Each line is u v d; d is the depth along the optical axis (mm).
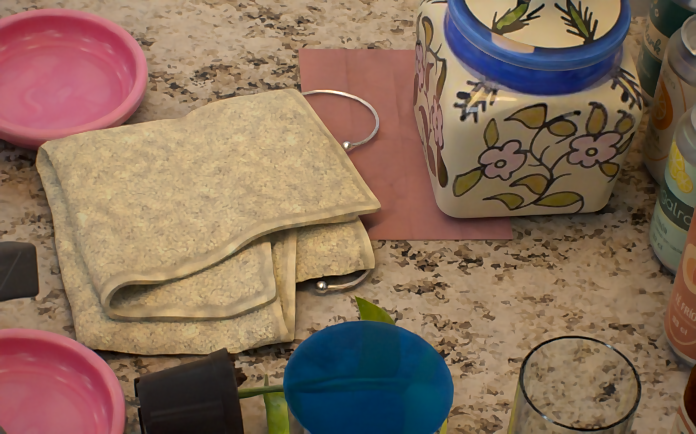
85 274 1178
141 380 1092
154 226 1193
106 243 1168
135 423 1130
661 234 1224
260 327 1167
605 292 1227
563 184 1239
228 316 1173
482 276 1229
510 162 1215
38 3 1374
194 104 1315
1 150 1272
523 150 1208
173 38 1359
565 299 1221
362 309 1115
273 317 1167
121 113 1262
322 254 1211
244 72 1341
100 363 1120
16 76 1309
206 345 1165
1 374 1135
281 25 1377
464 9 1185
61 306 1186
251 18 1379
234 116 1266
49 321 1177
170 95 1320
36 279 865
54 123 1281
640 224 1270
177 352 1162
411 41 1375
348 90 1335
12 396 1126
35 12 1321
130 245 1178
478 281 1225
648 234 1264
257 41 1363
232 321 1175
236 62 1347
